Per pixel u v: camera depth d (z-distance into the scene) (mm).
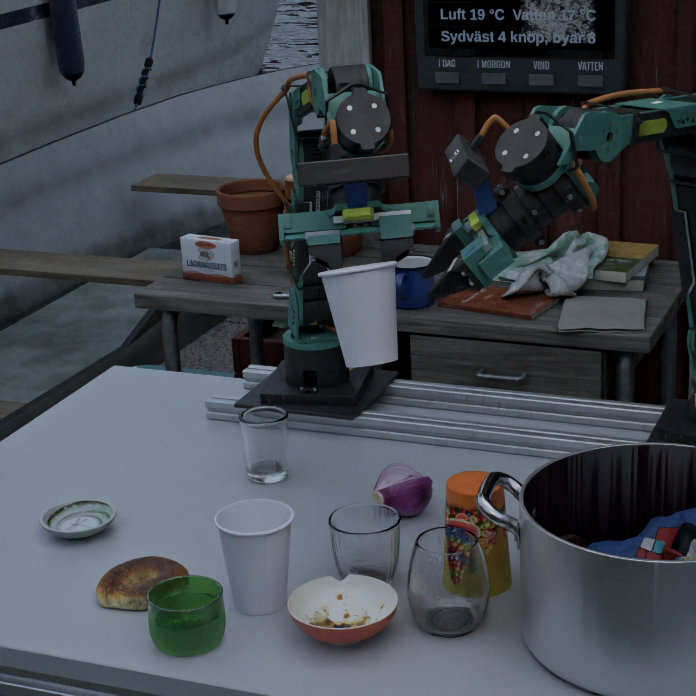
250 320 3429
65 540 1979
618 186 3106
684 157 1912
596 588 1541
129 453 2230
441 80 3126
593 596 1546
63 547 1961
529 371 2778
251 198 3186
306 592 1751
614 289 2918
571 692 1599
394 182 3287
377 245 3277
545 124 1683
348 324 1746
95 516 2019
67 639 1747
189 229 8366
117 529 2002
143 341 5224
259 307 2944
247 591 1764
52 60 8839
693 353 2074
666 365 3095
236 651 1705
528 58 3048
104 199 7865
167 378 2507
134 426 2324
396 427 2218
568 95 3098
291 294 2262
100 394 2454
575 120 1727
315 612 1742
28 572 1903
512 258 1663
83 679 1712
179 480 2134
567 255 2991
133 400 2423
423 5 3091
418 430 2207
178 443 2255
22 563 1926
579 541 1737
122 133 8044
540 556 1592
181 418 2345
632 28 3008
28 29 8570
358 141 1762
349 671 1656
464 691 1610
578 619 1567
